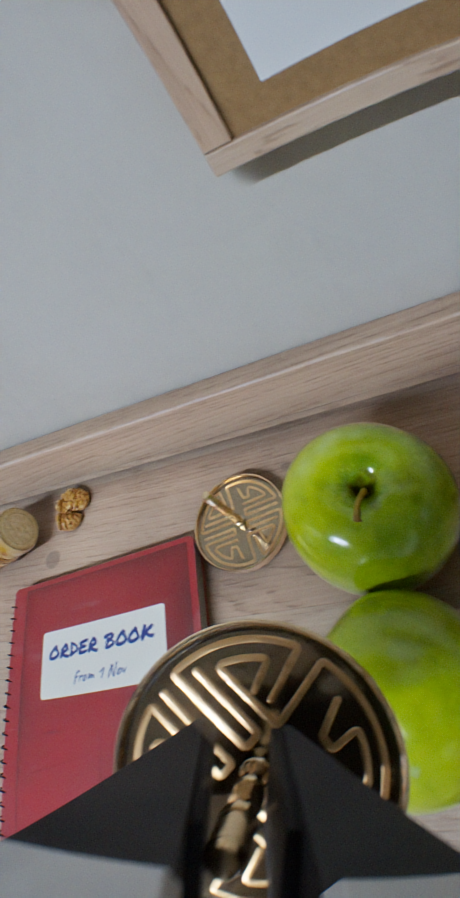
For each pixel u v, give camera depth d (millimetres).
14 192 196
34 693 285
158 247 223
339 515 191
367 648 157
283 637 101
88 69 157
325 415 300
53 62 154
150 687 101
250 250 225
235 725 96
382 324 257
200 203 204
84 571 314
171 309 255
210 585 280
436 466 193
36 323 261
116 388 312
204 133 163
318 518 195
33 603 322
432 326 245
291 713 95
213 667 101
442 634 155
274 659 100
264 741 94
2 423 343
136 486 346
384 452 199
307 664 98
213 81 151
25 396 316
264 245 223
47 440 347
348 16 133
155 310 256
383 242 223
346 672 96
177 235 217
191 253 226
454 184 197
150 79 161
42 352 281
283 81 151
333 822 51
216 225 214
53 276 234
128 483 351
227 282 241
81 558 337
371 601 176
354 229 217
